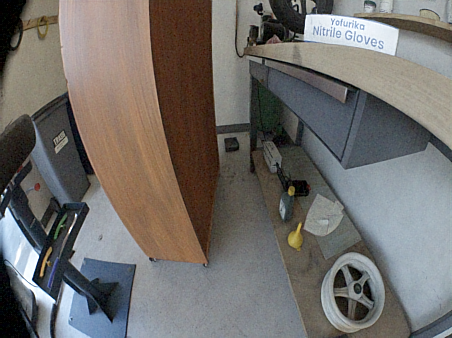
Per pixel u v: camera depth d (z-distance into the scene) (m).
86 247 0.566
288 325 0.557
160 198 0.451
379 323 0.368
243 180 1.306
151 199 0.448
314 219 0.792
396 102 0.099
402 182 0.498
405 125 0.218
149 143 0.350
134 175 0.390
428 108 0.068
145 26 0.212
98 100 0.251
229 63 1.527
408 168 0.465
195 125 0.640
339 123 0.219
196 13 0.504
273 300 0.650
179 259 0.672
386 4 0.338
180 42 0.402
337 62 0.168
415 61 0.353
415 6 0.263
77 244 0.537
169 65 0.352
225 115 1.815
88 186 0.958
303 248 0.671
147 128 0.329
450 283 0.197
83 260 0.487
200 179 0.715
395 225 0.529
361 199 0.767
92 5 0.125
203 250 0.654
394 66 0.092
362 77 0.133
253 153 1.243
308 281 0.553
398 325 0.329
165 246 0.602
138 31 0.212
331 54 0.175
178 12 0.344
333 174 1.025
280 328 0.547
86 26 0.143
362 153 0.211
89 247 0.579
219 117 1.805
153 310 0.504
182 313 0.540
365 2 0.426
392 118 0.195
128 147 0.341
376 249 0.638
